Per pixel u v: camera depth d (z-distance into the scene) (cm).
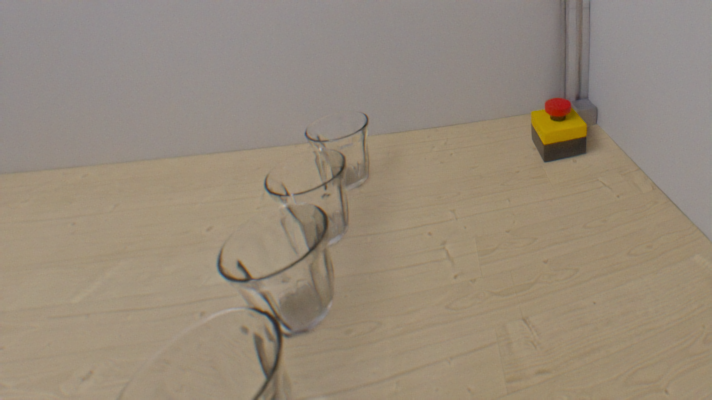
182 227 31.2
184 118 43.2
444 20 53.2
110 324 20.6
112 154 40.5
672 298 25.7
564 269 29.3
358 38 49.5
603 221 35.2
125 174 38.7
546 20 58.7
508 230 34.2
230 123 45.5
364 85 51.1
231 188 38.2
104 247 27.4
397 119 53.9
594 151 49.0
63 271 24.1
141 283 24.4
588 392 19.2
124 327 20.6
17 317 19.6
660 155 39.7
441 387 19.5
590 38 57.3
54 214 30.4
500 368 20.8
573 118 49.1
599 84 55.2
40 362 17.2
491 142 51.8
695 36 32.8
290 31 46.1
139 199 34.5
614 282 27.7
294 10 45.8
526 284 27.7
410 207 37.3
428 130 55.2
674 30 36.0
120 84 39.5
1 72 34.0
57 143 37.7
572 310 25.2
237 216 33.7
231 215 33.7
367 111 52.0
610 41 50.5
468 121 57.9
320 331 22.6
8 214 29.3
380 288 26.8
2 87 34.3
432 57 53.8
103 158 40.1
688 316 24.0
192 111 43.4
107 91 39.0
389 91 52.6
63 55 36.4
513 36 57.4
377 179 42.1
